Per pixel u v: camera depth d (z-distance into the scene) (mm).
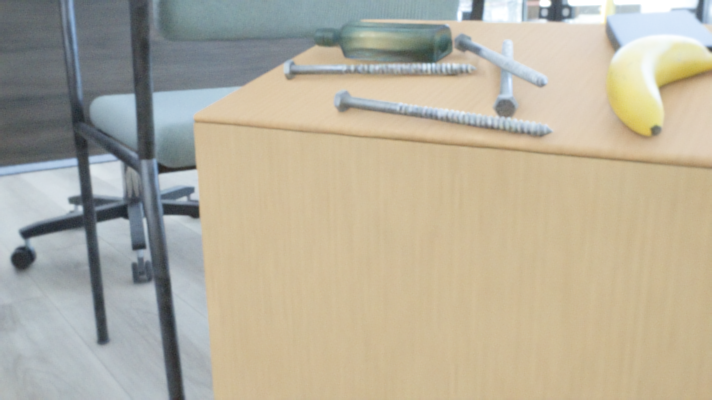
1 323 1401
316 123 561
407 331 557
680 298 439
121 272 1673
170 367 876
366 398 595
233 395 684
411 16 977
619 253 453
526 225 483
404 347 562
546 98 538
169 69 1575
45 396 1127
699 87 516
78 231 2001
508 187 484
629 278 454
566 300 480
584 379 486
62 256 1792
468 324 525
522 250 489
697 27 592
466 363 534
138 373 1196
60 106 1452
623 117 455
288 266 608
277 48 1730
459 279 521
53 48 1421
